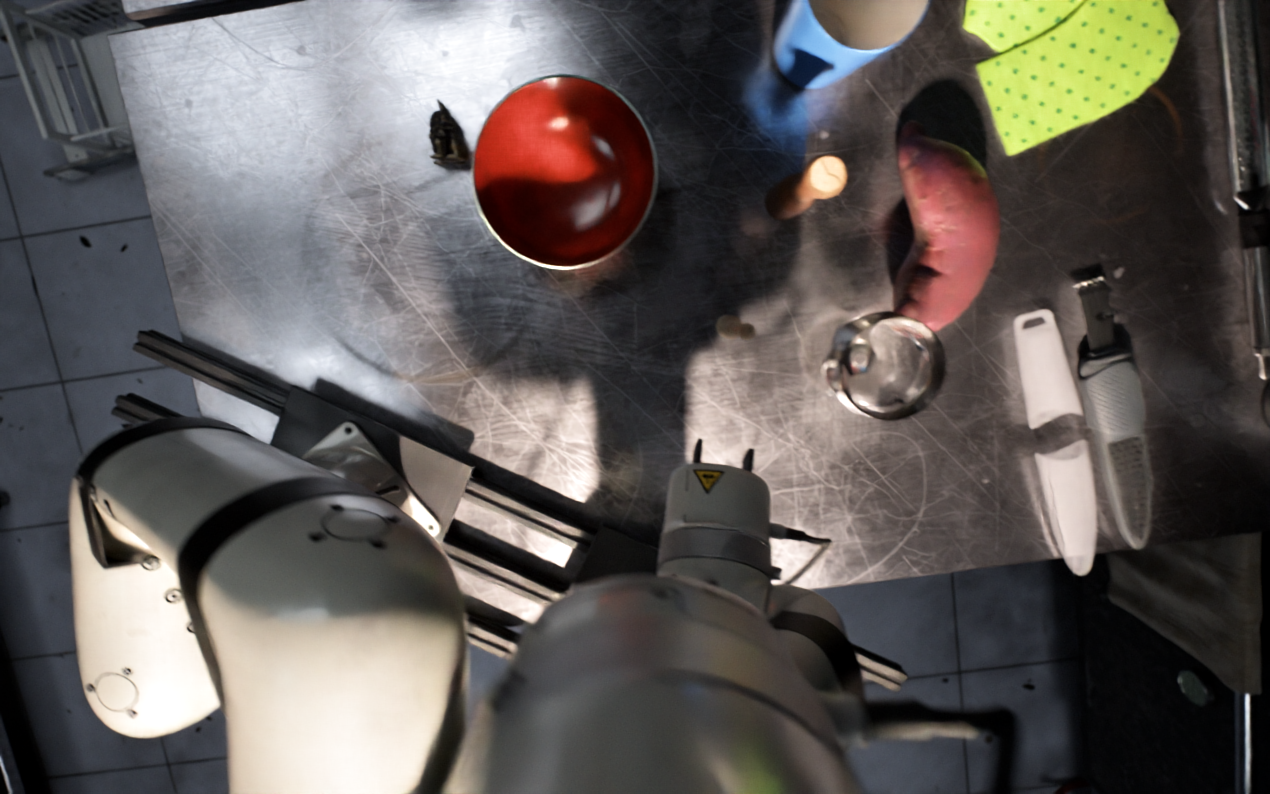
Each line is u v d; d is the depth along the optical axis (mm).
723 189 592
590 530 635
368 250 610
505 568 632
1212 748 1077
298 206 606
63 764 1742
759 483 481
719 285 605
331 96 590
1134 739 1266
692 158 588
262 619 207
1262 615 908
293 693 203
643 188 557
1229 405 607
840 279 601
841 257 598
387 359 625
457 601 239
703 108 582
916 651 1618
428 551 237
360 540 225
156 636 341
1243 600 908
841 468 627
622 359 618
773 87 577
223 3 588
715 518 455
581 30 575
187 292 621
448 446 636
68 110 1481
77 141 1374
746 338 504
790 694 117
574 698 106
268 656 204
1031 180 582
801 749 100
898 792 1678
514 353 620
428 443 636
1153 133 574
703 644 120
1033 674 1618
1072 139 576
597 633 125
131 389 1579
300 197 604
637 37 575
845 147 583
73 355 1570
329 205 605
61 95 1476
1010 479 624
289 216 607
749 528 456
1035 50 561
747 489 472
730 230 597
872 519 634
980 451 621
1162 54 559
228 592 215
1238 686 932
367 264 612
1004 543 634
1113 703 1314
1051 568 1575
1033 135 574
